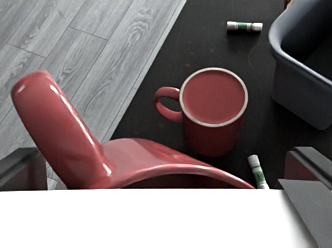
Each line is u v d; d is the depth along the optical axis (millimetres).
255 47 582
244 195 51
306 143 510
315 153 111
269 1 617
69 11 1620
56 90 113
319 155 109
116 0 1627
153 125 539
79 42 1548
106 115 1396
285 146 510
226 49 584
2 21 1622
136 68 1474
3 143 1379
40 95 112
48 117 108
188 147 521
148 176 101
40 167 116
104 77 1467
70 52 1530
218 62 576
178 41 598
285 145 511
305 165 104
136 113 549
